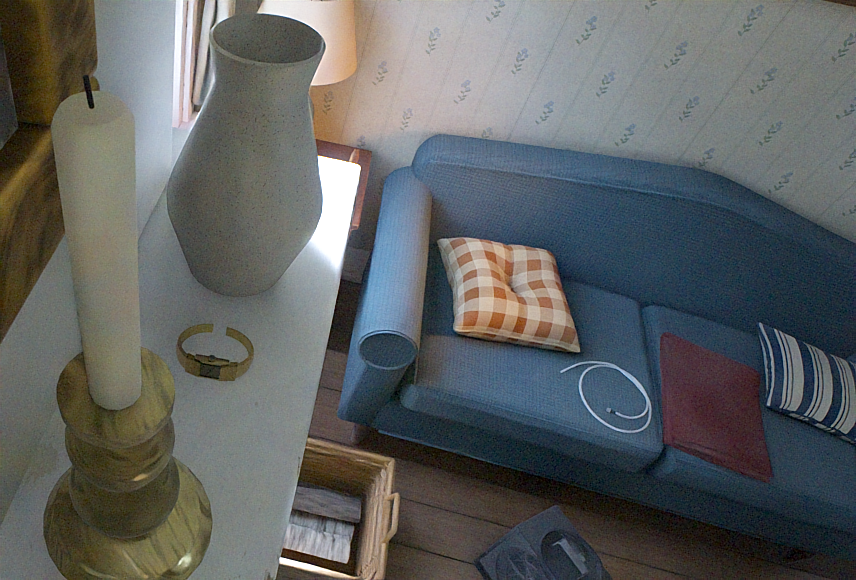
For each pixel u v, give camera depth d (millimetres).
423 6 1616
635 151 1738
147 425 257
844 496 1536
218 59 348
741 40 1392
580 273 1955
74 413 259
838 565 1902
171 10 434
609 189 1687
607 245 1836
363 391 1823
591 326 1836
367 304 1680
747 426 1634
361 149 1997
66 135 154
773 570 1895
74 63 242
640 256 1824
